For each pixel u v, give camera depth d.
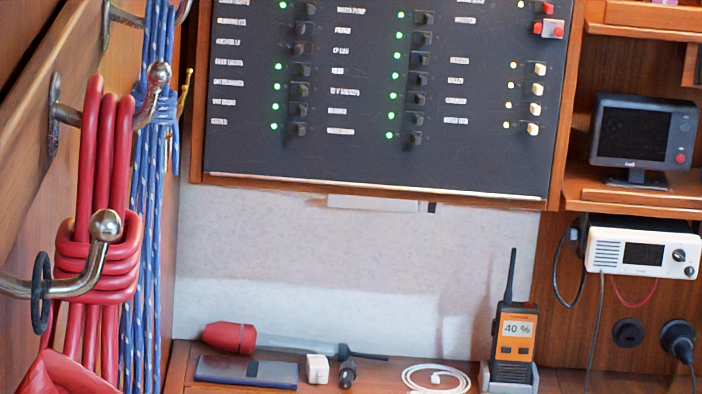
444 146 2.307
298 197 2.519
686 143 2.350
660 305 2.575
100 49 1.174
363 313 2.586
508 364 2.471
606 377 2.594
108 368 0.992
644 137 2.345
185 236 2.539
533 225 2.538
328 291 2.573
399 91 2.279
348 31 2.249
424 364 2.576
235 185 2.330
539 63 2.264
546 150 2.310
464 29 2.250
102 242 0.721
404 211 2.389
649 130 2.342
